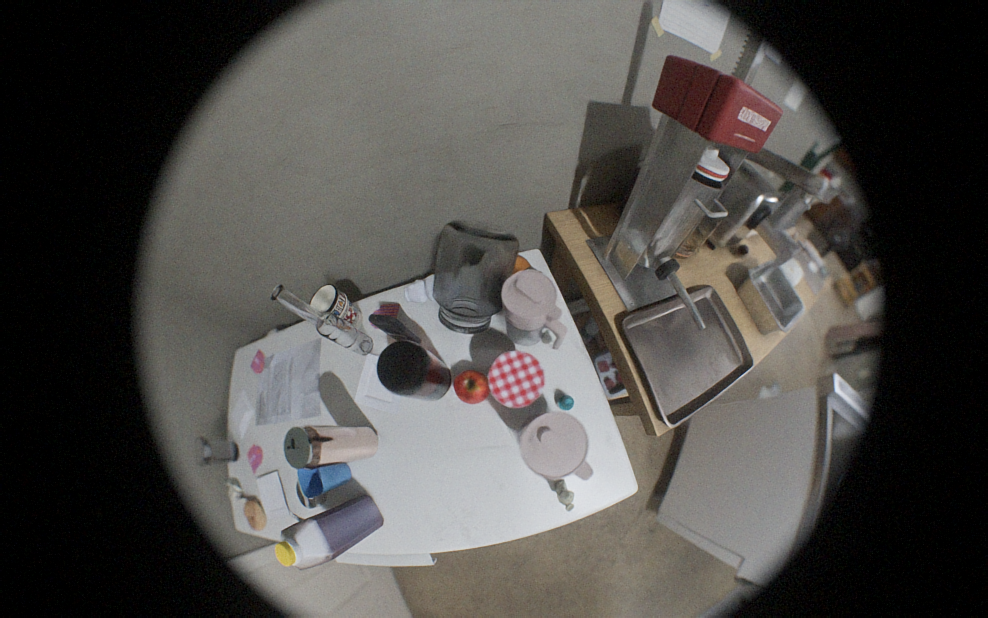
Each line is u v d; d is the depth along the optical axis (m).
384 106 0.255
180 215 0.168
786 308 0.405
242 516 0.237
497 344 0.460
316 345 0.470
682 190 0.246
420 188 0.427
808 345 1.153
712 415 0.805
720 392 0.330
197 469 0.213
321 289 0.408
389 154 0.336
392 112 0.269
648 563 0.703
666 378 0.378
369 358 0.444
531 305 0.333
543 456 0.241
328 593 0.347
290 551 0.125
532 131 0.377
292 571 0.299
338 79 0.184
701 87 0.130
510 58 0.238
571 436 0.250
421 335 0.474
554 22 0.186
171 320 0.257
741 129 0.141
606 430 0.373
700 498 0.584
